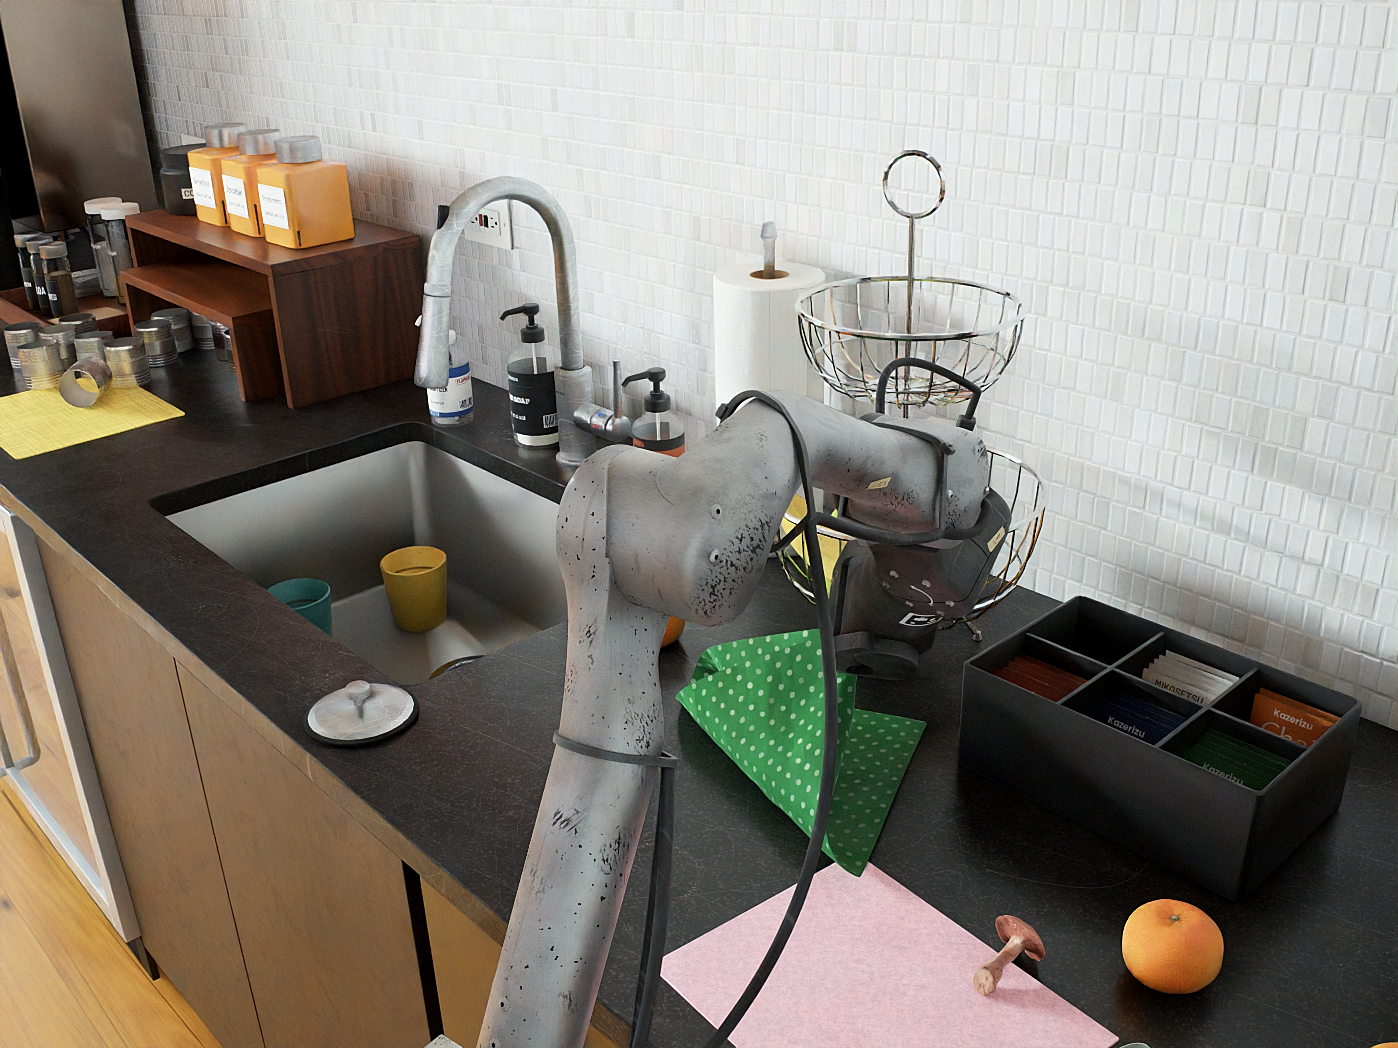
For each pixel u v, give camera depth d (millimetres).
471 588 1881
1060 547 1309
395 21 1899
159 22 2505
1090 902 923
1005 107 1203
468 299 1978
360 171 2102
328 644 1288
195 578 1427
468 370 1820
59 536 1538
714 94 1471
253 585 1408
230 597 1384
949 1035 814
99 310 2355
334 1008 1360
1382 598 1078
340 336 1935
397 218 2060
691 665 1235
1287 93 1011
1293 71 1003
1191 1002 834
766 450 563
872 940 893
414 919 1118
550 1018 555
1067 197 1184
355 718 1149
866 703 1167
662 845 550
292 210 1886
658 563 534
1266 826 899
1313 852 962
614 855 557
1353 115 980
